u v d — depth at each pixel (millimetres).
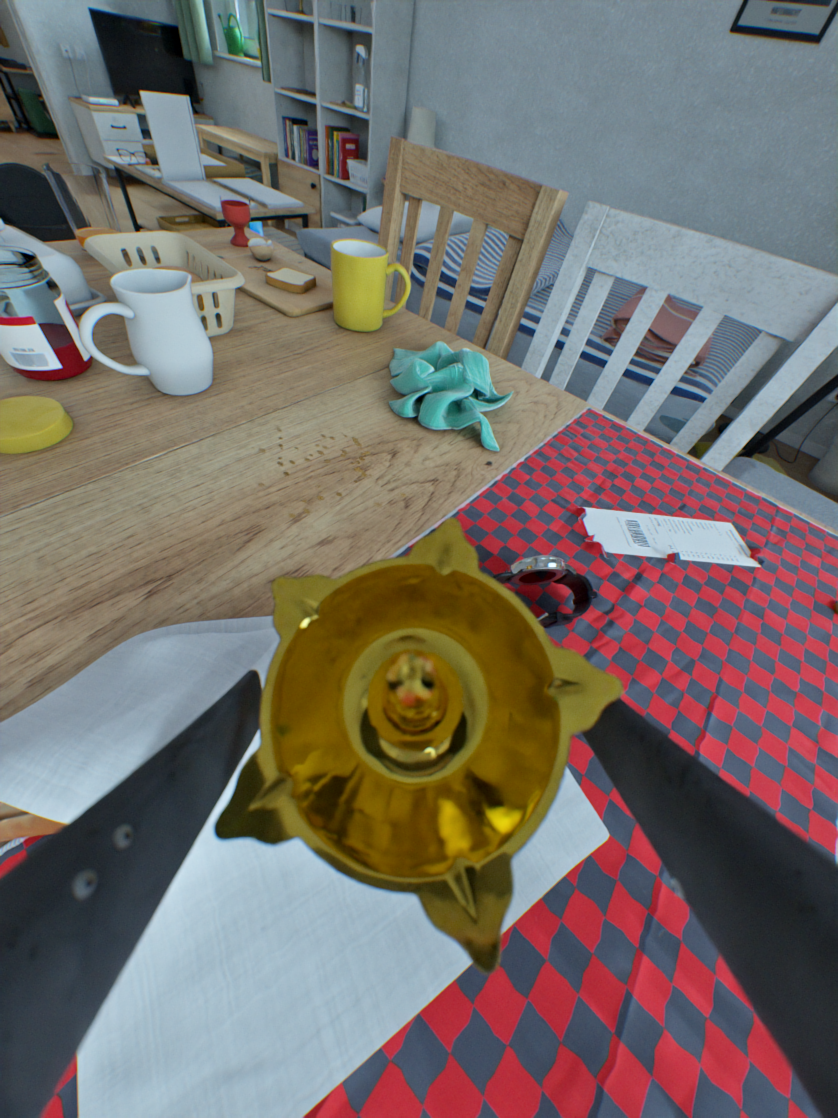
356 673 103
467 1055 166
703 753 260
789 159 1663
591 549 363
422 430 451
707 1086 170
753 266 546
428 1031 168
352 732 97
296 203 2077
